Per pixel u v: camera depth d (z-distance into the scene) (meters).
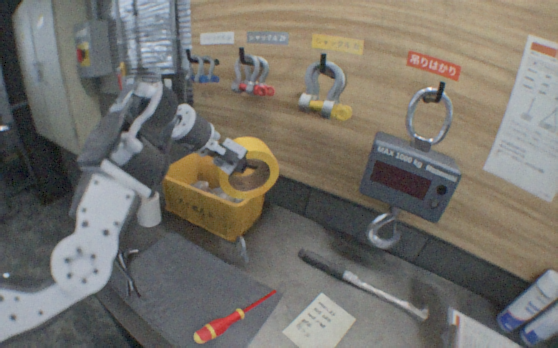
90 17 1.014
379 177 0.404
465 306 0.388
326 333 0.433
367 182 0.427
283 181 0.785
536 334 0.203
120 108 0.251
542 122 0.168
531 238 0.238
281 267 0.600
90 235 0.214
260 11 0.501
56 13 0.903
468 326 0.337
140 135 0.271
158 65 0.896
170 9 0.693
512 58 0.174
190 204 0.719
